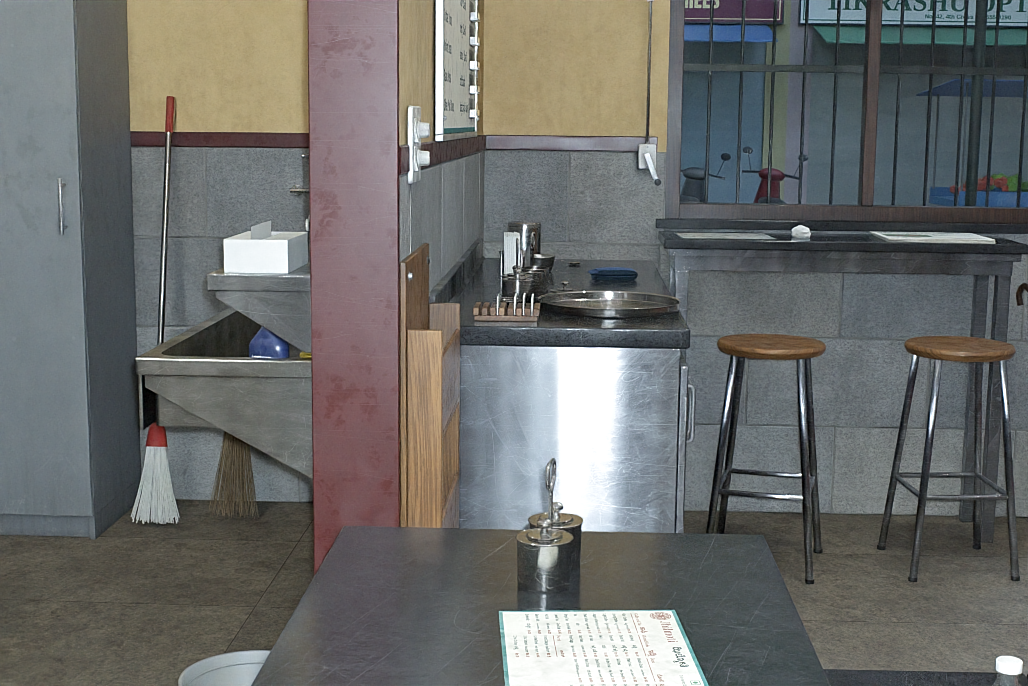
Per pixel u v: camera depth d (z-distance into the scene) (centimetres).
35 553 422.6
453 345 267.6
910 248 427.6
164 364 277.0
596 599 169.3
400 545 190.1
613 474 288.0
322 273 240.7
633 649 153.1
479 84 439.5
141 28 460.4
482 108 455.2
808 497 401.5
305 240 265.1
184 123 464.7
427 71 287.7
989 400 437.8
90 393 430.9
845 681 218.3
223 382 277.9
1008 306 432.1
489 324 286.8
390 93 235.4
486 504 290.1
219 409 278.8
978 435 427.8
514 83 458.2
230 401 278.4
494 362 285.3
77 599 382.7
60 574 403.4
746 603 168.4
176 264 471.8
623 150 459.1
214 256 470.8
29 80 413.8
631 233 463.8
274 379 277.4
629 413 285.8
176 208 468.8
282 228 468.3
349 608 165.2
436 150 299.1
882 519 469.7
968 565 421.0
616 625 160.4
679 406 286.7
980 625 370.1
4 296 424.4
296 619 161.4
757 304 465.7
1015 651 351.8
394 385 243.2
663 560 184.8
